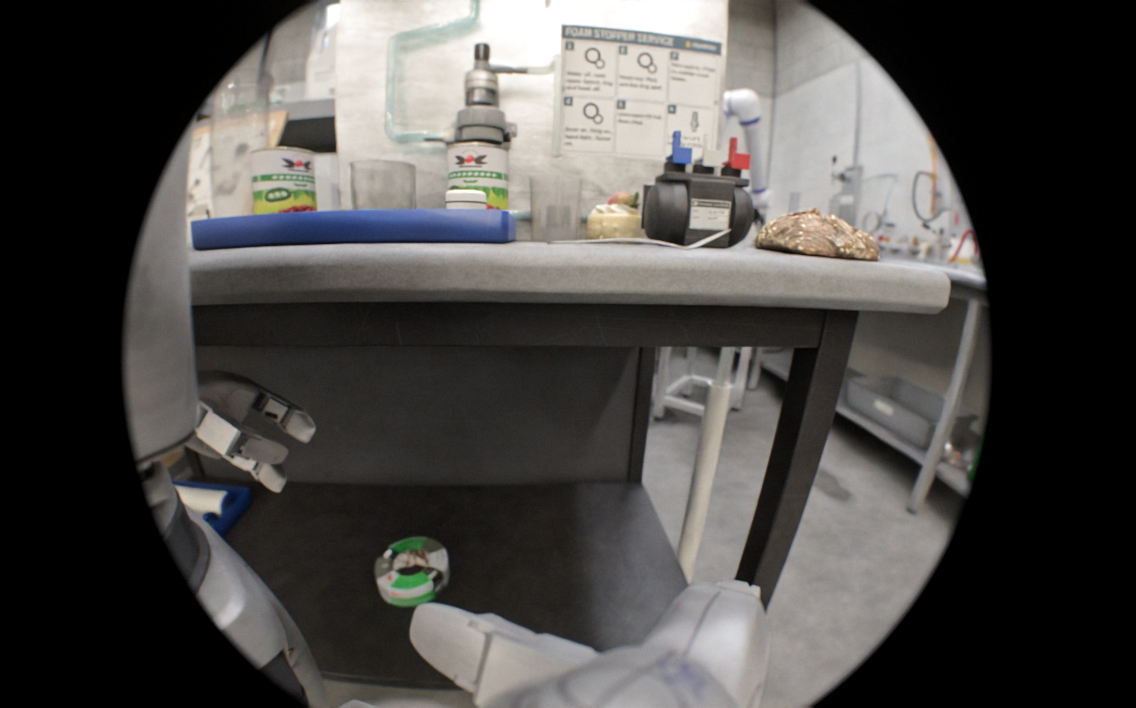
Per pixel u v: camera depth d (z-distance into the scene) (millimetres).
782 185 2950
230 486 865
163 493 115
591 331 332
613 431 1018
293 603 630
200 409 301
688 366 2211
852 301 264
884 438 1410
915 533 1105
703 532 1194
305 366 902
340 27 492
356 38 501
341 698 655
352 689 682
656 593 703
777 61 2823
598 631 626
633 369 967
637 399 980
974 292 970
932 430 1242
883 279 259
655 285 249
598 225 479
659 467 1554
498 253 239
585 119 565
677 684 75
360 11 487
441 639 140
